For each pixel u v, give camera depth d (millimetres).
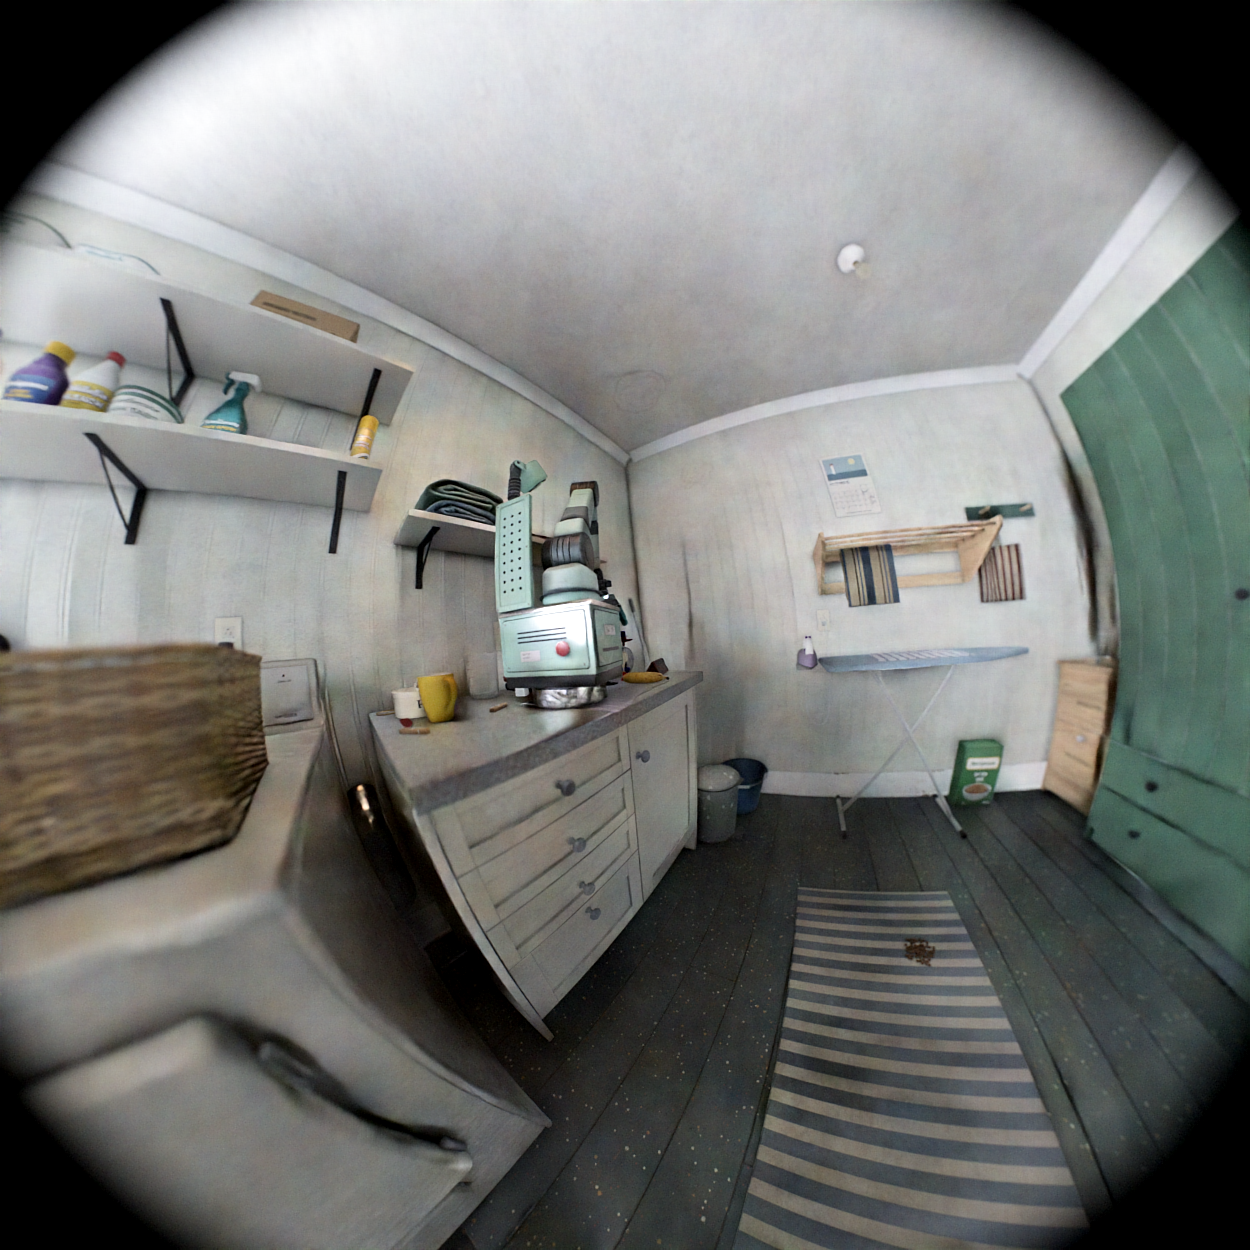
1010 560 528
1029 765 470
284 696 329
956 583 774
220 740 77
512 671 621
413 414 625
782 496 1300
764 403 1191
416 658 721
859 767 1125
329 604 494
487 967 305
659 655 1852
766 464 1319
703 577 1639
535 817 405
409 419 618
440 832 268
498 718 542
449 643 824
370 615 599
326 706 473
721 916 660
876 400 831
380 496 593
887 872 572
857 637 1142
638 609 1888
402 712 530
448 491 645
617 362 955
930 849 554
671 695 787
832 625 1222
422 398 637
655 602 1843
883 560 945
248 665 148
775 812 1222
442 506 638
